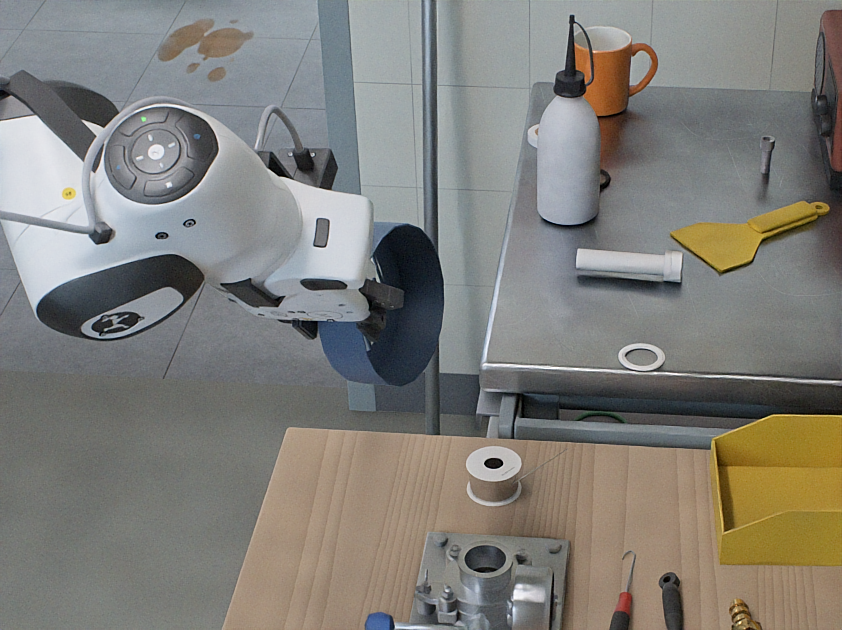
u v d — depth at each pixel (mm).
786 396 1846
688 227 2073
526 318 1930
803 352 1873
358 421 3349
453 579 1579
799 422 1754
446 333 3247
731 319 1924
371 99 2969
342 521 1734
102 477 3220
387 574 1671
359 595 1648
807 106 2327
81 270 1113
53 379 3468
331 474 1793
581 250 1987
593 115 2025
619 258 1977
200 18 4827
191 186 1077
